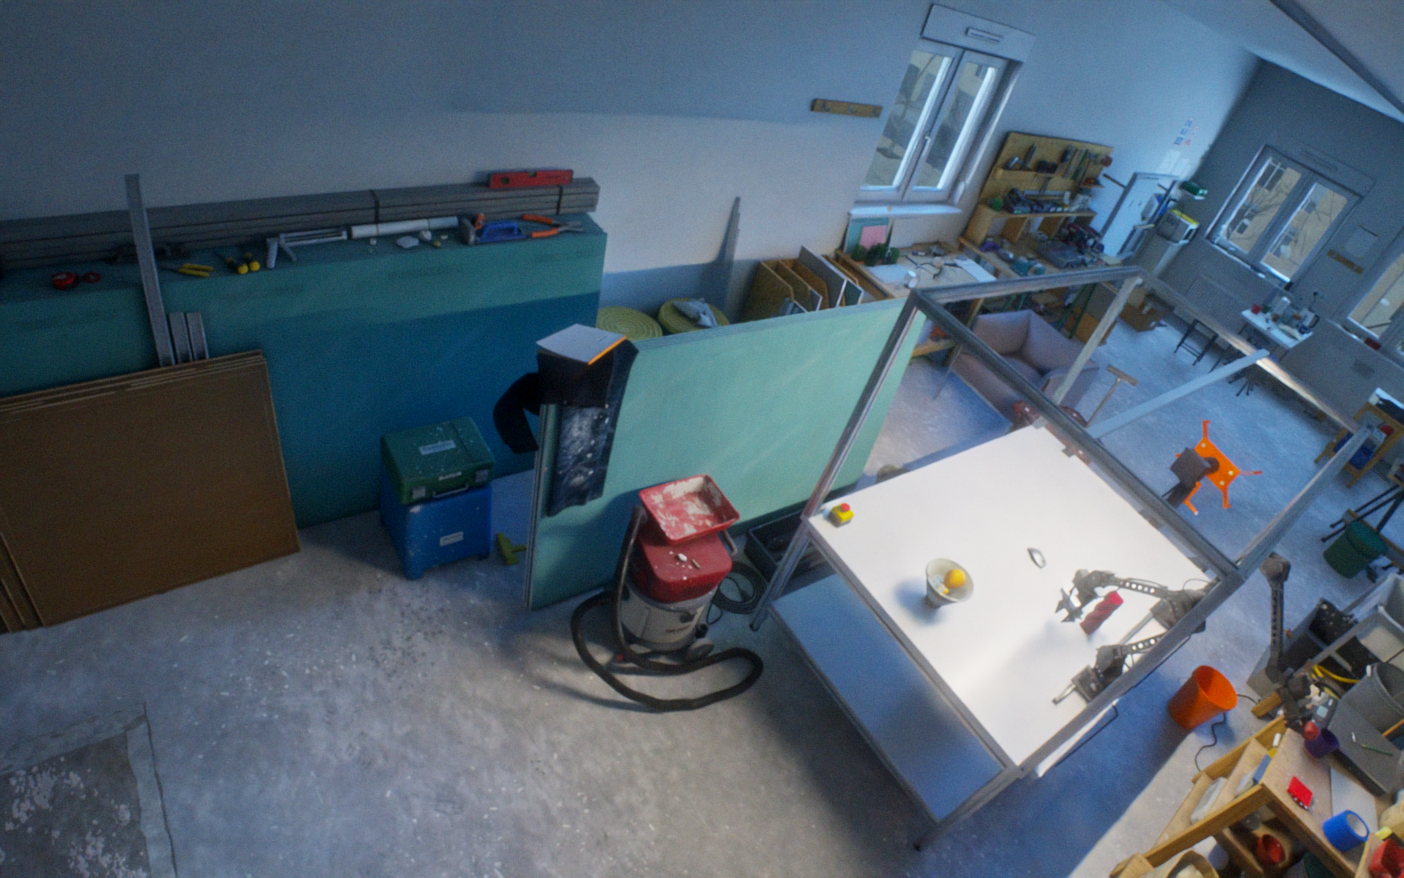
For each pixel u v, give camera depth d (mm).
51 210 2115
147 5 1937
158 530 2512
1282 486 5796
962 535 3004
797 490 3797
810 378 3279
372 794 2322
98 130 2063
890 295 4477
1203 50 5986
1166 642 1759
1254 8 2644
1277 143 7104
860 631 3150
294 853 2105
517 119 2942
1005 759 2238
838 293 4352
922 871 2597
